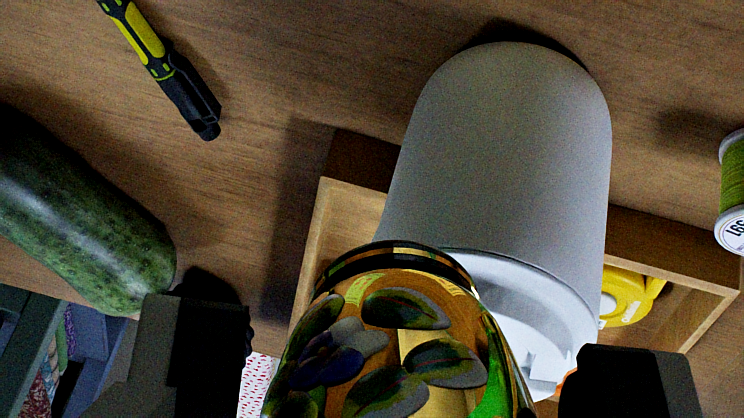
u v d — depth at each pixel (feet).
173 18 1.513
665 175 1.553
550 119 1.289
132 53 1.594
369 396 0.472
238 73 1.578
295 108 1.614
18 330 4.527
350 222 1.801
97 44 1.595
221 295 2.033
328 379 0.495
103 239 1.812
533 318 1.167
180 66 1.557
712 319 1.644
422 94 1.404
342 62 1.510
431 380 0.483
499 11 1.370
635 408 0.497
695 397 0.507
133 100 1.685
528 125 1.274
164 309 0.492
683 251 1.602
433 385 0.482
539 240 1.186
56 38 1.604
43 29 1.594
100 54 1.612
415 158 1.300
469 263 1.167
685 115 1.447
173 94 1.586
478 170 1.233
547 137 1.271
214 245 1.981
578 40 1.380
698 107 1.429
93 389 7.906
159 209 1.923
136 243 1.854
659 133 1.486
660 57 1.373
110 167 1.849
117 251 1.831
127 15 1.481
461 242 1.172
